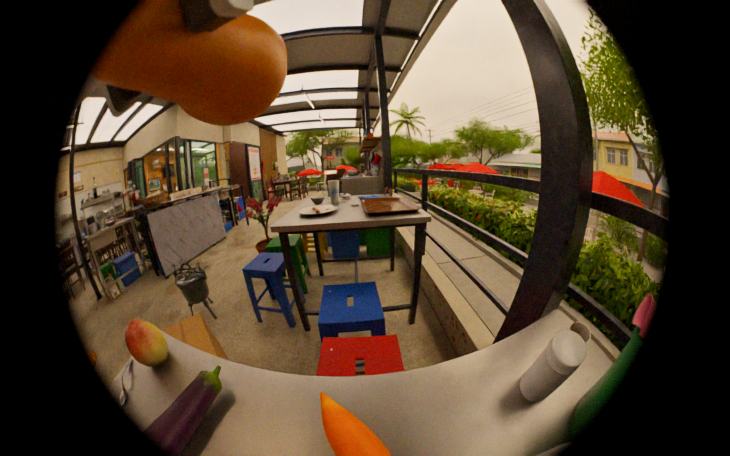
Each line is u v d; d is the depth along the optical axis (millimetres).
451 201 3080
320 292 1464
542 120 214
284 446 70
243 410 100
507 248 543
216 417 74
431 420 102
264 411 108
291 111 5219
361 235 2334
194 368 128
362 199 1255
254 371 161
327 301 733
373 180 2479
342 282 1605
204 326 623
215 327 928
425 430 91
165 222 1453
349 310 676
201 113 54
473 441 60
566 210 194
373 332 635
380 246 1952
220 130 4349
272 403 122
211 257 2052
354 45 2141
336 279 1655
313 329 1059
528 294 281
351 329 623
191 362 135
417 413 114
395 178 2436
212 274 1634
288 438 82
